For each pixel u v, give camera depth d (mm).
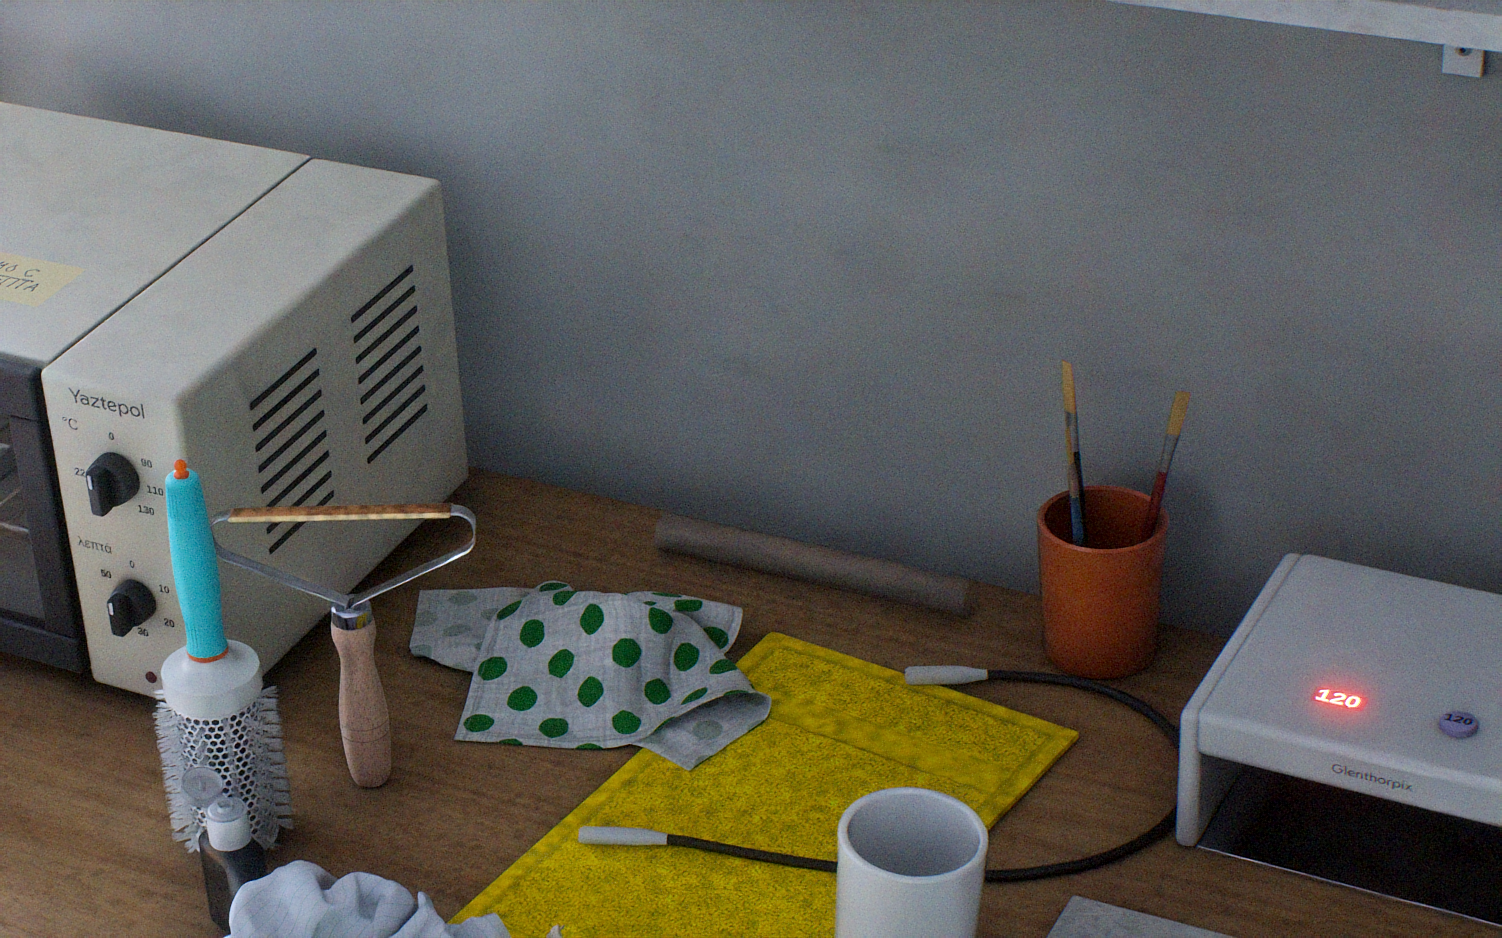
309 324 1895
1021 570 1976
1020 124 1821
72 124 2121
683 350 2034
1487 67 1654
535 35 1975
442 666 1952
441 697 1925
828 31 1860
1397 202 1719
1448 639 1705
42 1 2185
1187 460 1871
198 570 1723
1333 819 1728
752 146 1928
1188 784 1703
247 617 1906
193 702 1750
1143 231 1812
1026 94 1809
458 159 2056
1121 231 1820
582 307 2061
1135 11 1747
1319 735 1649
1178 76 1753
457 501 2108
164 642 1900
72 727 1943
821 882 1732
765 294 1978
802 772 1815
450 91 2033
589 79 1969
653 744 1851
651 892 1741
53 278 1936
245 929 1691
